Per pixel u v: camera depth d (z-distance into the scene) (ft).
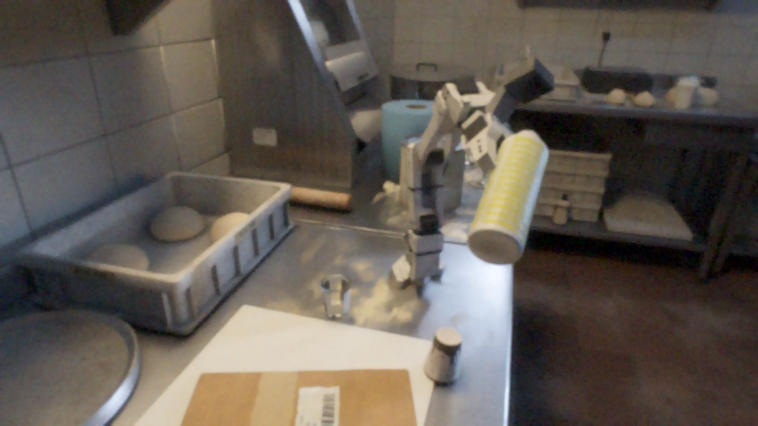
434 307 2.555
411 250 2.558
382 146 4.290
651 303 7.457
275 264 2.952
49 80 2.643
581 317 7.118
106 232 2.931
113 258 2.642
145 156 3.442
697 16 8.290
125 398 1.910
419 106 4.302
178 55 3.643
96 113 2.981
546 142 9.371
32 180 2.620
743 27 8.164
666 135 7.172
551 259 8.707
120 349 2.132
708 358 6.302
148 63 3.353
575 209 8.504
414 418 1.847
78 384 1.934
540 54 9.255
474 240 1.440
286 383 2.008
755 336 6.721
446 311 2.523
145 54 3.314
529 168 1.550
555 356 6.328
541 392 5.742
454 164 3.545
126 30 2.974
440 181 2.479
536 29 9.098
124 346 2.151
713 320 7.067
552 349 6.455
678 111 6.944
